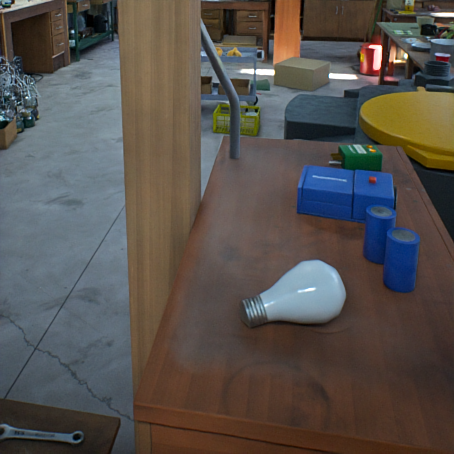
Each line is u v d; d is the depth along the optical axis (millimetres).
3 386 2095
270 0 7464
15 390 2076
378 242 612
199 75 716
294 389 447
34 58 7051
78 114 5381
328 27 9034
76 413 1049
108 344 2309
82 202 3567
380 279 591
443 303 551
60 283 2724
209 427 428
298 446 416
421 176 1179
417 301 554
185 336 508
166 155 671
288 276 520
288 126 1585
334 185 727
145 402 436
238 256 636
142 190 690
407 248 555
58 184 3834
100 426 1021
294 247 653
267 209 746
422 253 639
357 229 693
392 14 6566
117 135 4792
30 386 2094
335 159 875
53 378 2132
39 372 2162
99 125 5055
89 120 5198
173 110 655
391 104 1486
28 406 1066
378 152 863
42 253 2987
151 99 657
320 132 1557
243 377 460
